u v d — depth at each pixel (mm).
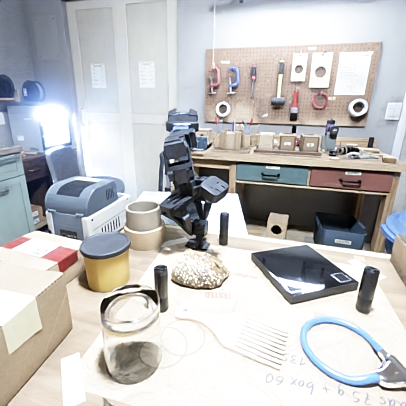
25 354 345
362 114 2012
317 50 1973
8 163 1943
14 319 324
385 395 341
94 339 417
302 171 1685
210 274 529
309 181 1701
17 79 2546
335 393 343
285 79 2085
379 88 1958
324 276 542
